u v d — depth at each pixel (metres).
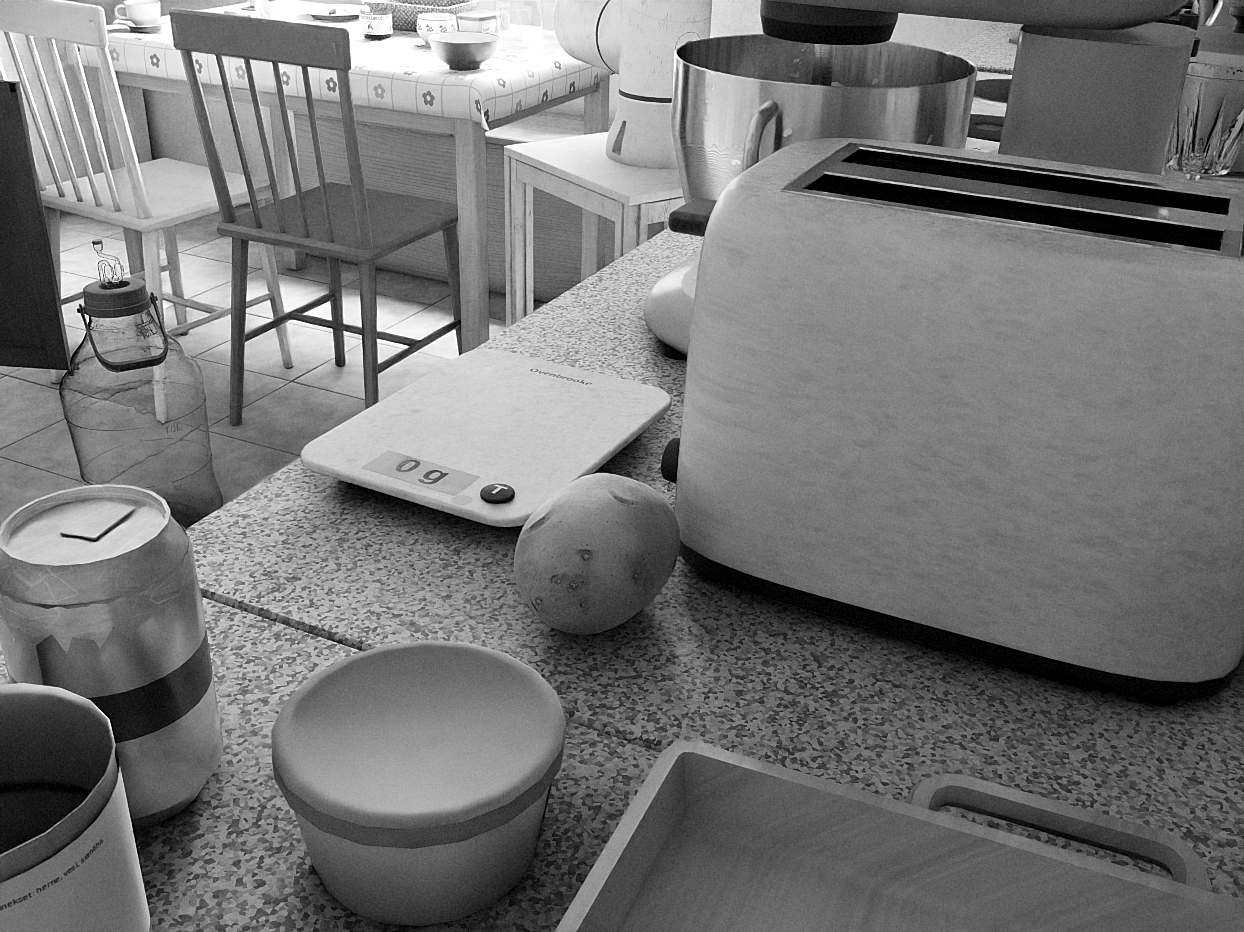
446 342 3.261
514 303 2.458
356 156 2.369
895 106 0.764
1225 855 0.465
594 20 2.268
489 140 3.390
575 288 0.991
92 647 0.413
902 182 0.560
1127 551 0.510
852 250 0.513
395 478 0.666
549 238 3.454
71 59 2.912
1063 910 0.416
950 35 3.109
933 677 0.556
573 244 3.429
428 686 0.453
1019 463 0.513
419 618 0.584
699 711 0.530
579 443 0.709
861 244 0.511
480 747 0.424
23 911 0.313
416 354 3.186
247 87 2.729
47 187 2.802
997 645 0.550
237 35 2.335
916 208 0.524
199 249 3.869
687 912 0.425
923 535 0.545
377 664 0.463
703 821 0.460
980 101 1.730
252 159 4.231
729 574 0.602
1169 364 0.475
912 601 0.560
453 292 2.828
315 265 3.769
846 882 0.440
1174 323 0.470
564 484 0.666
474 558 0.632
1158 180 0.581
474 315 2.767
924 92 0.768
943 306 0.503
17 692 0.361
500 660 0.465
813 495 0.561
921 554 0.549
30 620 0.408
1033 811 0.441
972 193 0.548
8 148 2.460
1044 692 0.549
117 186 2.825
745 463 0.573
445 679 0.457
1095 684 0.540
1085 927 0.415
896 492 0.542
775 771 0.446
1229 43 1.350
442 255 3.635
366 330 2.555
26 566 0.407
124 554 0.412
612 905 0.405
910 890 0.434
